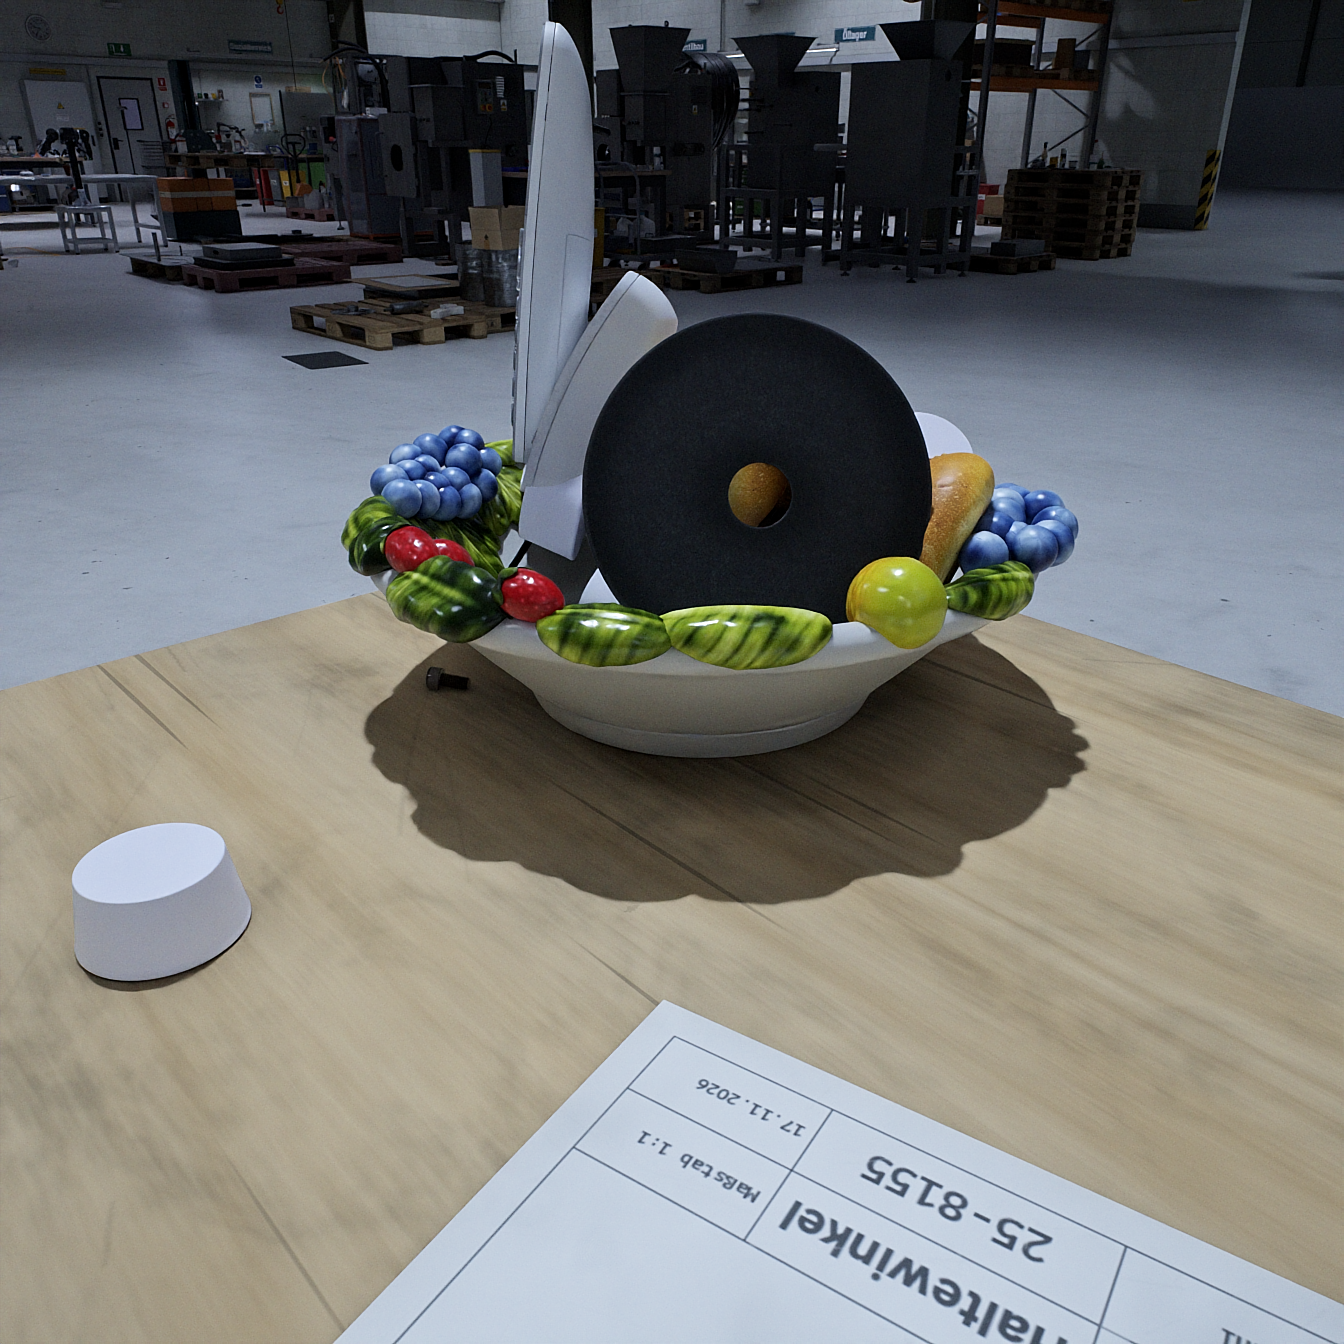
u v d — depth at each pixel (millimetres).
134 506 4089
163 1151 277
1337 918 361
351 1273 248
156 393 5864
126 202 21721
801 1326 236
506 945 348
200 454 4755
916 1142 279
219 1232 257
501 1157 276
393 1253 252
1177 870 384
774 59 11271
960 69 9882
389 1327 236
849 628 371
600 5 23395
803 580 407
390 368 6520
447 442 535
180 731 472
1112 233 12251
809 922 358
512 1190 266
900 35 9915
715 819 412
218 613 3180
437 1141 280
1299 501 4178
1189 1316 238
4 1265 250
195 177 13818
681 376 395
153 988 330
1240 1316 239
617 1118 285
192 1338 235
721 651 355
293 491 4269
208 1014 320
